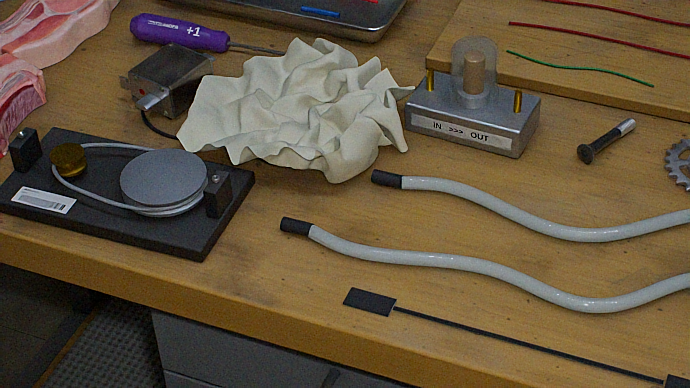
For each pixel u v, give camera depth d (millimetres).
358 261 819
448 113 898
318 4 1060
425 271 810
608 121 925
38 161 894
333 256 824
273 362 901
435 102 908
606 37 984
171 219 840
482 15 1021
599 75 950
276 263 821
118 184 871
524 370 742
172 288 817
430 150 906
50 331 1952
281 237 840
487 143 897
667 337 758
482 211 853
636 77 946
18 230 855
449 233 837
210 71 957
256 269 817
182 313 831
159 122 944
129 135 933
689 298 782
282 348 886
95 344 1685
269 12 1025
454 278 804
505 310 780
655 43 980
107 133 936
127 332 1700
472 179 879
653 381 729
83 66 1006
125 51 1020
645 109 926
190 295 814
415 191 872
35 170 886
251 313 800
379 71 953
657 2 1026
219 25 1046
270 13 1031
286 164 879
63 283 2034
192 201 839
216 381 947
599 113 933
